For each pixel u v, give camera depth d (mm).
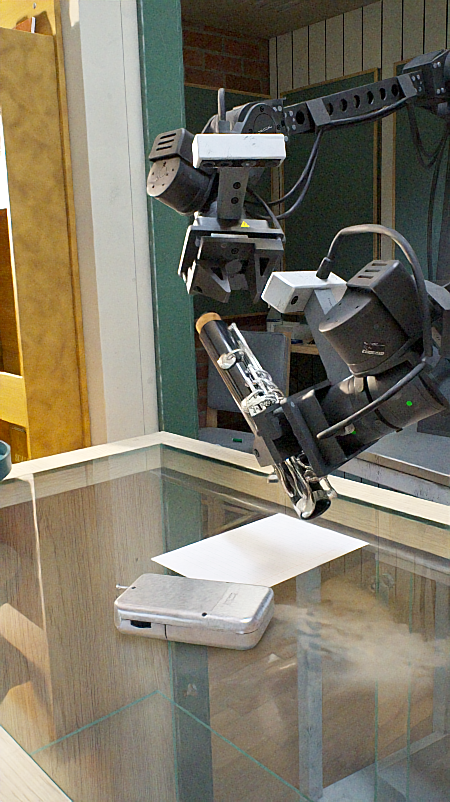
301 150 3291
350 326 539
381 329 539
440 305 530
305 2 2898
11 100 1174
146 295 1312
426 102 1068
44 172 1225
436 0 2729
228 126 736
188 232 773
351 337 543
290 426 610
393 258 3004
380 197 3044
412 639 553
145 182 1281
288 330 3328
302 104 898
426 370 537
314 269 3339
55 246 1255
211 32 3170
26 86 1187
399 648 542
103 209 1234
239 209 791
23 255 1220
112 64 1212
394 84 1035
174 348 1348
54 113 1224
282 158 737
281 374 3035
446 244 1148
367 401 576
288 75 3322
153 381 1346
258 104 822
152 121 1257
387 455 1090
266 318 3596
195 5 2884
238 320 3476
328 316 575
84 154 1212
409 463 1047
